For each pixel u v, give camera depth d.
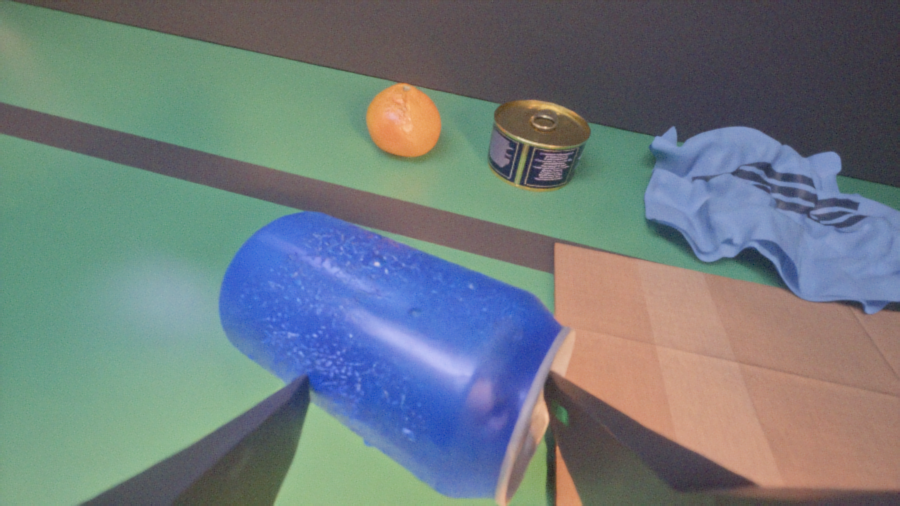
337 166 0.330
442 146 0.372
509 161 0.322
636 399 0.200
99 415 0.172
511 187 0.335
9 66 0.395
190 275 0.232
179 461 0.073
